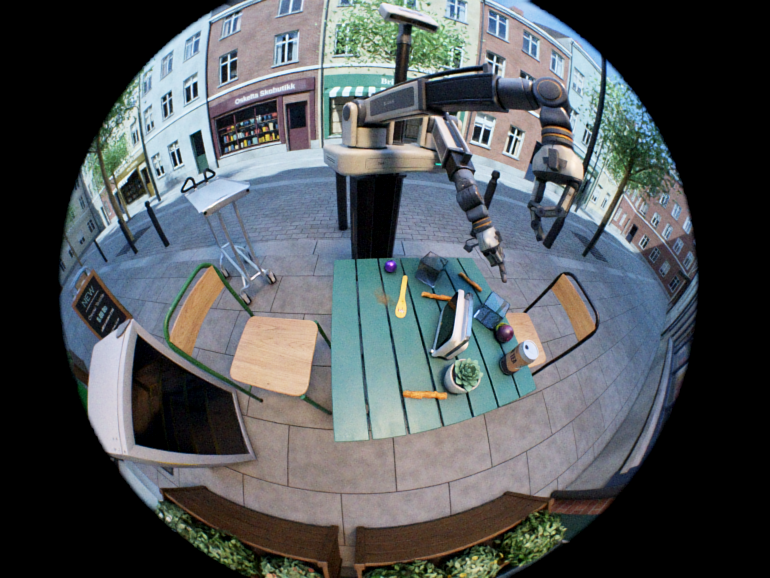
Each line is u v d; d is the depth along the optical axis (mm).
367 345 502
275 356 700
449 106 273
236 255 1017
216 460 369
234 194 776
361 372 450
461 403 398
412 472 708
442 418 375
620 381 794
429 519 477
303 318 1349
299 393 613
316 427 860
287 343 747
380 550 243
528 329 852
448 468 710
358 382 431
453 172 491
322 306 1436
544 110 133
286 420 859
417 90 284
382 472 708
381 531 403
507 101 178
